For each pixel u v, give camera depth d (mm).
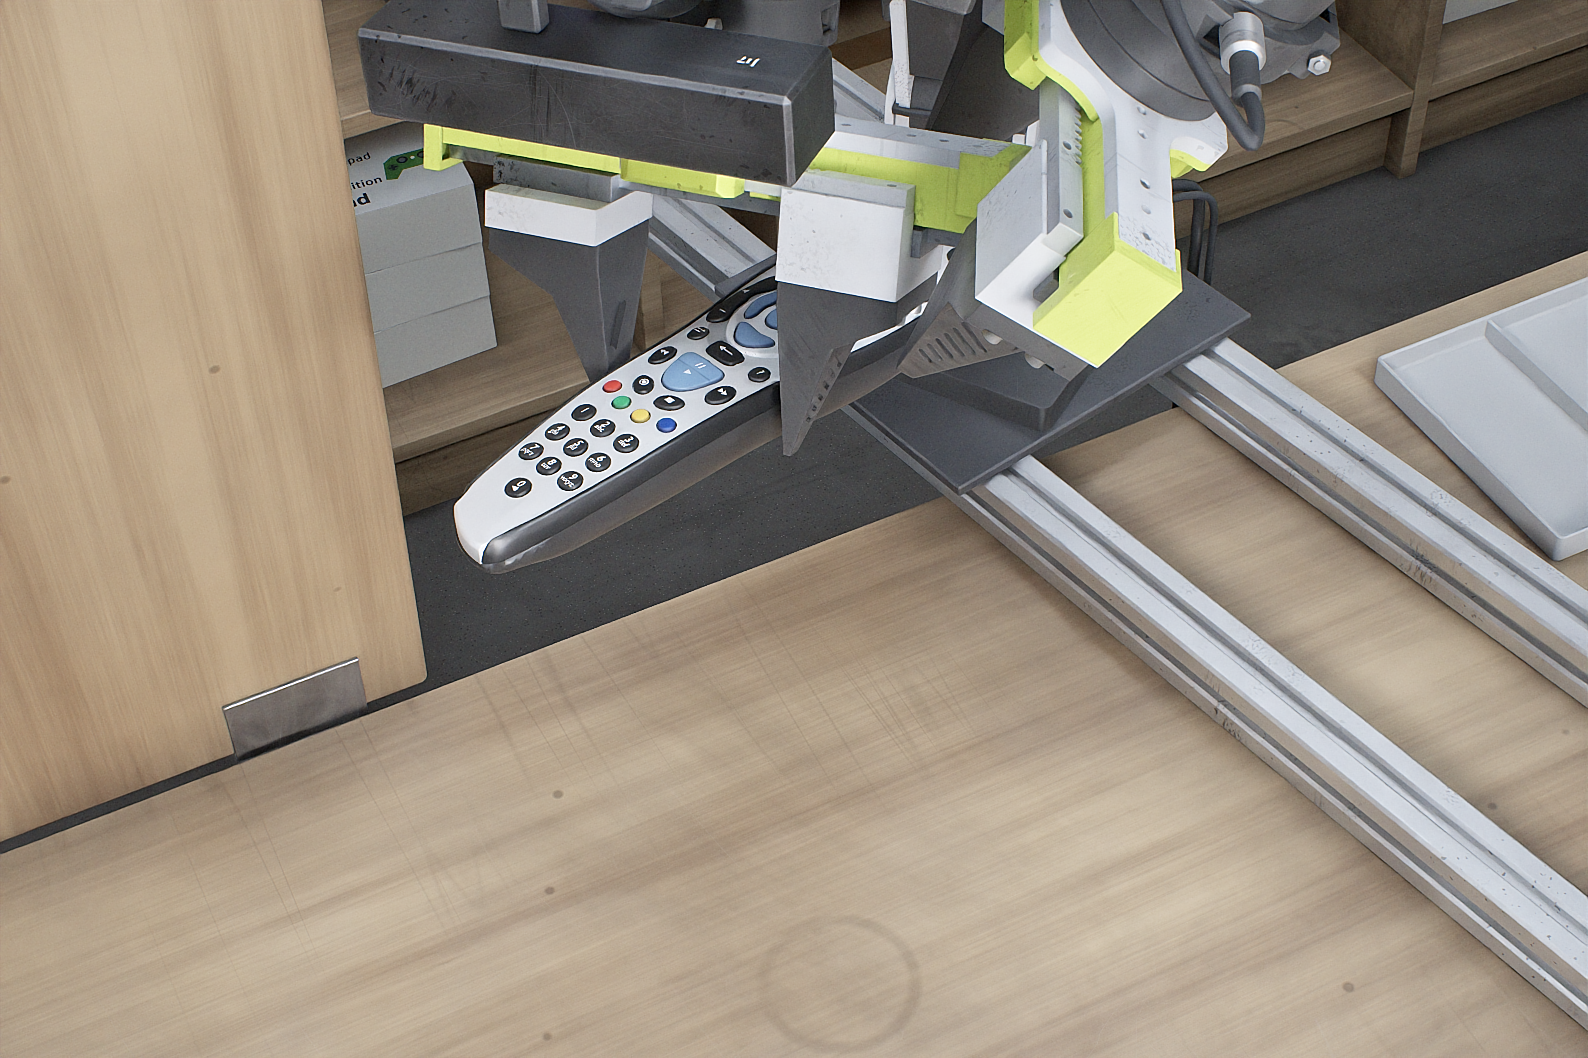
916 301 728
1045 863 1025
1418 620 1111
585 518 730
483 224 2609
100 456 901
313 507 977
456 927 1012
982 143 709
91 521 925
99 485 912
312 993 992
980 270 639
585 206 739
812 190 709
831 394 770
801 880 1023
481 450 2470
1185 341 1191
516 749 1076
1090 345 623
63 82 770
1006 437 1149
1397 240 2726
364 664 1071
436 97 655
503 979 994
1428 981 979
